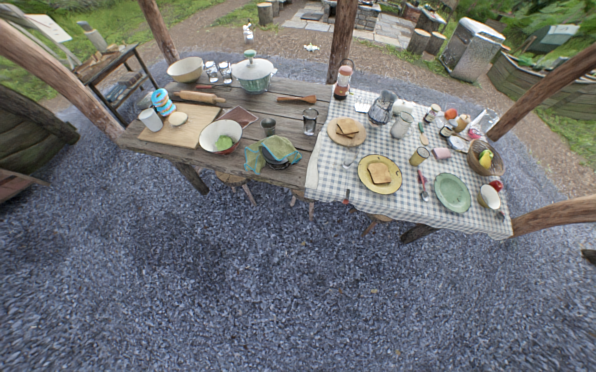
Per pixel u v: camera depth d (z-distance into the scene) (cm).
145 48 315.2
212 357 97.6
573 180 185.2
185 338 101.9
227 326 109.4
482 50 227.4
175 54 224.1
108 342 91.3
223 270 126.4
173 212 145.9
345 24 152.3
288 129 94.7
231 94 108.5
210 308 113.5
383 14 464.9
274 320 112.3
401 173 81.3
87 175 158.8
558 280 120.1
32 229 126.1
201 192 149.4
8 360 85.6
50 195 143.4
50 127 151.7
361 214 152.0
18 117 140.3
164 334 101.2
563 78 122.3
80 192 148.3
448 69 291.2
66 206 139.0
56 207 138.3
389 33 371.4
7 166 140.3
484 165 83.3
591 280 121.4
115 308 103.6
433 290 124.6
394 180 80.0
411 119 87.5
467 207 74.0
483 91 279.5
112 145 179.9
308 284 124.4
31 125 147.5
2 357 86.5
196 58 112.4
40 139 155.0
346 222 148.2
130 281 115.8
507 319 106.0
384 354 102.1
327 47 304.0
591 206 85.4
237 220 147.8
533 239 140.4
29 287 103.2
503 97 282.7
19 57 84.8
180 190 156.0
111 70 153.9
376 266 132.5
